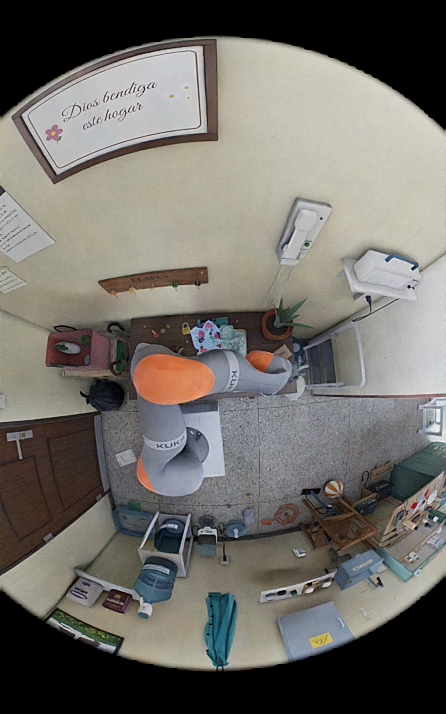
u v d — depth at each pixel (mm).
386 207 273
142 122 137
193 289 789
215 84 74
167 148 209
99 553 937
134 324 1042
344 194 286
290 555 1038
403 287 484
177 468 573
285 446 1653
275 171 266
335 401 1717
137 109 107
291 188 306
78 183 231
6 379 676
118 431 1694
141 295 801
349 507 1154
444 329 401
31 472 699
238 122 159
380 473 1440
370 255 422
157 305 920
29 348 886
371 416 1670
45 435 932
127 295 785
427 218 228
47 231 327
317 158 212
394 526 638
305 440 1657
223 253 561
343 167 213
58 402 1137
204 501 1562
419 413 1633
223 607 454
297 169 251
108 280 628
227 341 996
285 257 504
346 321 1156
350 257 527
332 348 1368
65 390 1238
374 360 891
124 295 781
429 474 899
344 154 179
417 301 538
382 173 182
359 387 939
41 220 282
